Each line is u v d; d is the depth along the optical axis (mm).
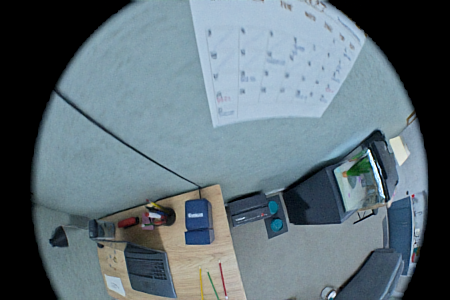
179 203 484
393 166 173
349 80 92
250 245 1114
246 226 1165
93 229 291
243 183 647
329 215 553
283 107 190
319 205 646
